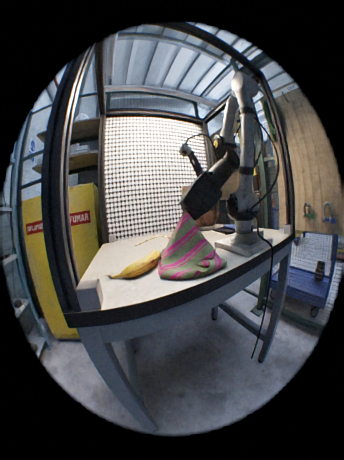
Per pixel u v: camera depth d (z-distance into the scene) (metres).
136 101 7.548
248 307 1.128
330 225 0.405
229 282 0.281
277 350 0.565
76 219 0.780
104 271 0.339
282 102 0.530
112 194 0.766
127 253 0.501
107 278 0.296
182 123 0.907
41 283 0.659
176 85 7.116
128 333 0.210
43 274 0.671
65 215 0.173
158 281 0.274
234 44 3.168
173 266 0.305
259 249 0.341
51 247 0.146
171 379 0.602
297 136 0.524
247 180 0.358
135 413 0.221
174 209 0.927
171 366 0.702
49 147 0.131
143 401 0.334
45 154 0.129
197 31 0.217
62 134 0.138
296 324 0.667
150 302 0.213
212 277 0.261
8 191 0.588
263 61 0.519
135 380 0.438
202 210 0.362
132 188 0.811
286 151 0.408
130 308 0.200
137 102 7.555
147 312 0.212
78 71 0.124
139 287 0.254
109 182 0.753
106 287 0.254
